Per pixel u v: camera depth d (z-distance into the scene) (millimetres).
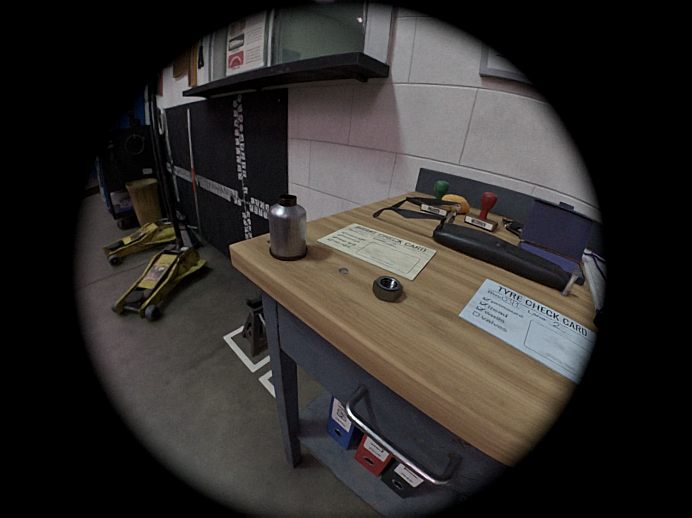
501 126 520
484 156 573
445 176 633
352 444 618
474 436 148
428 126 638
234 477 728
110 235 2182
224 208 1698
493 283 282
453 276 293
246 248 308
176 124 1844
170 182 2490
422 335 202
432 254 335
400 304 236
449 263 322
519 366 177
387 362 181
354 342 200
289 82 868
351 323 208
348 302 232
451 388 159
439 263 319
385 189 804
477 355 186
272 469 774
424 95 610
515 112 487
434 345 193
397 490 501
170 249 1654
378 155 775
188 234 1994
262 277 276
